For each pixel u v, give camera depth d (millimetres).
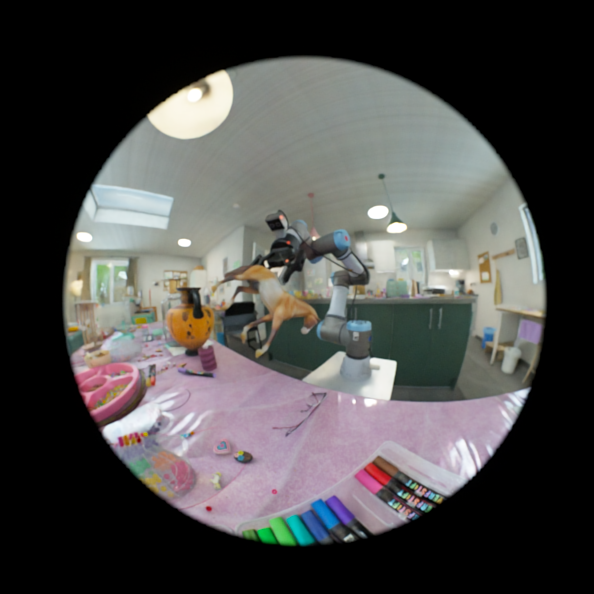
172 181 797
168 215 1630
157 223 1493
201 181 1030
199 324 365
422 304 854
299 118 512
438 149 419
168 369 251
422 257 2451
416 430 104
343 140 737
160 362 275
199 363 336
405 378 970
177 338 325
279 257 302
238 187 1363
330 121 533
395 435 112
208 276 3579
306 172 1249
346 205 1966
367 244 3103
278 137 711
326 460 98
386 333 1031
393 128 445
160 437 67
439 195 1078
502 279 645
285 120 525
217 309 2136
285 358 1744
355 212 2163
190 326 338
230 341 2604
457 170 502
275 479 70
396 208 1793
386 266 2632
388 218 2190
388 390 319
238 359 402
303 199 1837
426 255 2339
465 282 1748
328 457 103
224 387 248
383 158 859
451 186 790
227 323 1695
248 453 99
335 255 402
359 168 1103
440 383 758
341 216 2356
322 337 533
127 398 83
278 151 893
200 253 3605
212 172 959
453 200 1013
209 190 1245
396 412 156
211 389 230
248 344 2350
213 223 2137
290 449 118
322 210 2170
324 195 1730
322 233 3214
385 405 180
